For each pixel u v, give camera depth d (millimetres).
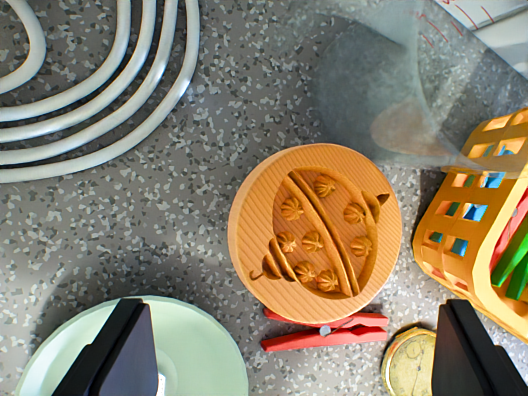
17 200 230
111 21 238
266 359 277
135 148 246
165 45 241
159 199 251
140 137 241
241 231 210
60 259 238
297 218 222
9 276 231
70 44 233
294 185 217
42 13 228
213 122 258
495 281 314
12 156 222
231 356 238
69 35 232
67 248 238
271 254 223
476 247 231
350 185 229
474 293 231
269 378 279
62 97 228
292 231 225
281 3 266
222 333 234
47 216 234
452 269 258
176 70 250
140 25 242
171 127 251
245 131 264
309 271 223
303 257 228
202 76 254
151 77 240
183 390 254
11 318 232
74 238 239
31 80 228
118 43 234
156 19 245
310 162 219
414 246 298
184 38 250
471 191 270
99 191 241
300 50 271
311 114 276
